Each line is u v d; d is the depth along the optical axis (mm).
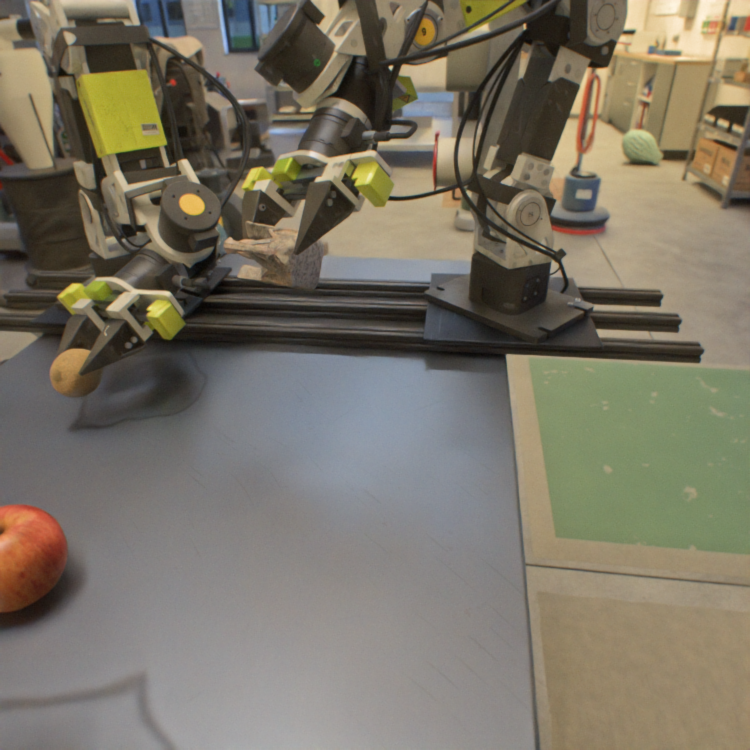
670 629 1176
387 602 373
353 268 899
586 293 753
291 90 7914
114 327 506
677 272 2919
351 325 726
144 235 751
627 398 1915
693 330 2360
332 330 671
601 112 7824
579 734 1004
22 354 682
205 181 2676
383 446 514
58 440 532
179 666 337
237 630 357
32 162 2638
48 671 335
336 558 406
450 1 472
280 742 299
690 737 988
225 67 8313
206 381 617
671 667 1103
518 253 659
